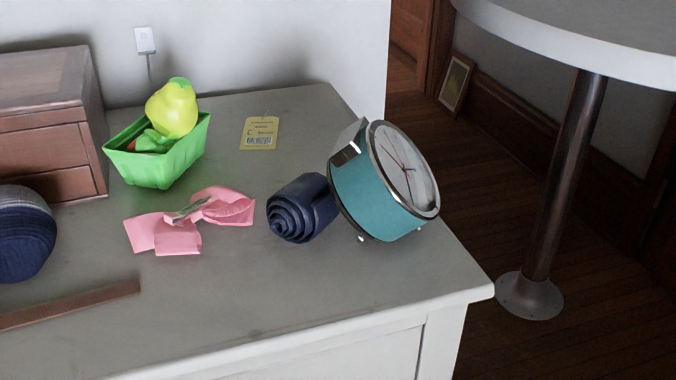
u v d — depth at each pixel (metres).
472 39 2.512
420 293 0.445
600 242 1.854
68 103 0.489
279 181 0.587
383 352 0.478
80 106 0.495
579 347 1.466
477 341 1.483
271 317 0.421
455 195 2.092
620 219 1.792
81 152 0.518
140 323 0.414
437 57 2.703
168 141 0.559
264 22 0.773
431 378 0.527
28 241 0.429
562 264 1.756
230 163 0.618
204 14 0.740
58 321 0.414
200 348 0.394
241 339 0.402
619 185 1.768
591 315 1.566
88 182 0.538
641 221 1.699
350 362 0.471
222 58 0.782
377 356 0.479
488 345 1.471
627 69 0.856
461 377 1.383
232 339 0.402
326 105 0.755
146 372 0.377
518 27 1.001
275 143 0.657
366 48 0.849
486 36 2.398
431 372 0.521
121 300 0.434
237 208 0.524
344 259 0.480
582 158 1.316
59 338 0.400
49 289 0.443
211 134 0.678
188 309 0.427
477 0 1.124
